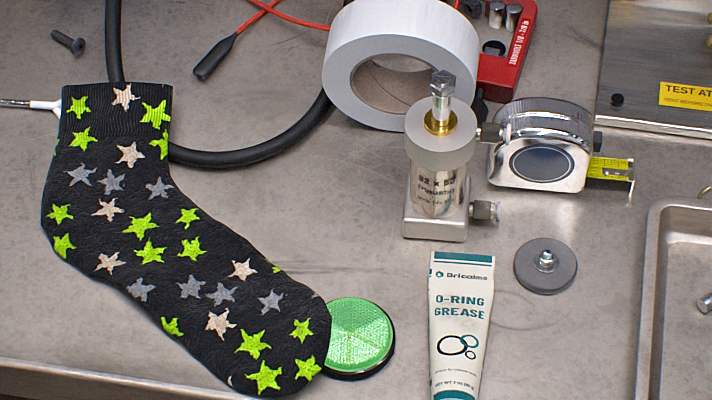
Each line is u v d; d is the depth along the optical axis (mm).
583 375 1018
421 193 1049
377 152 1129
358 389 1015
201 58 1185
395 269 1069
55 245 1077
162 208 1092
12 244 1087
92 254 1070
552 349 1030
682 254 1070
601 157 1106
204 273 1058
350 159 1126
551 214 1095
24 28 1206
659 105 1138
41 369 1028
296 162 1125
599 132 1075
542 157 1069
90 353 1034
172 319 1035
